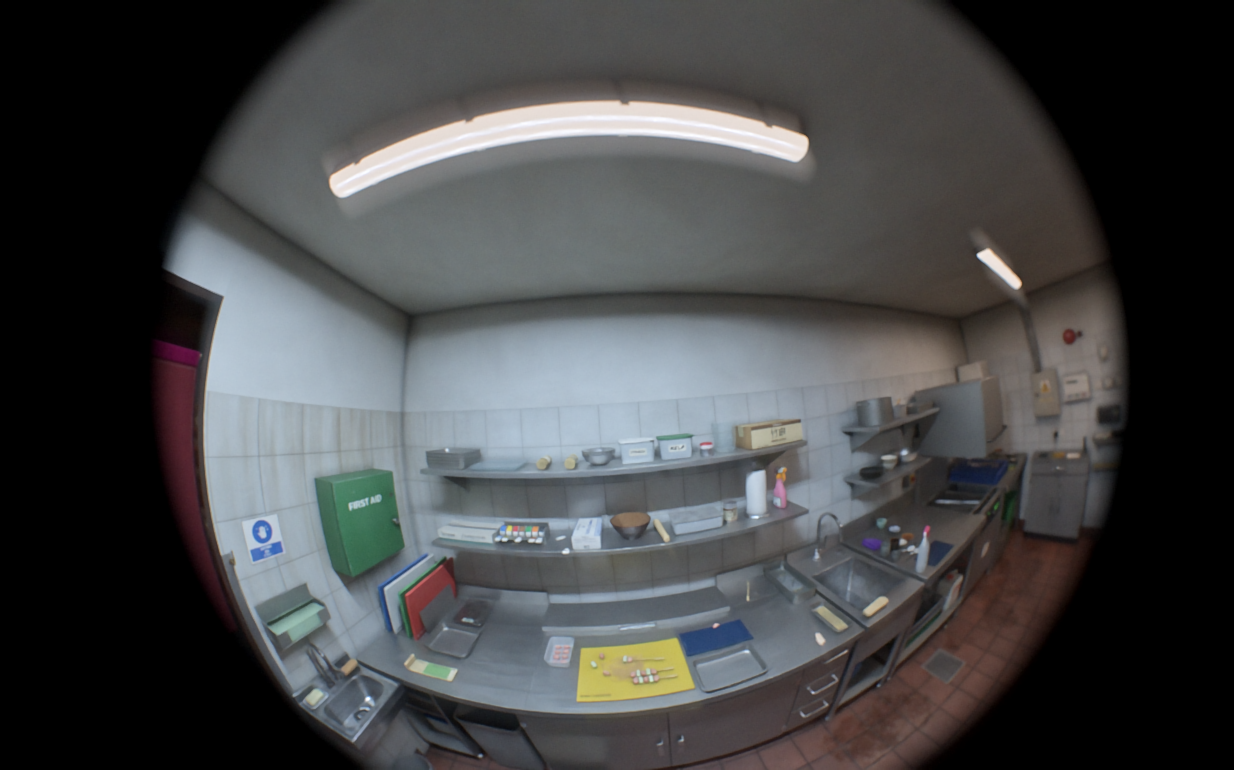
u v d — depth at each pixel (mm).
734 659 632
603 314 1384
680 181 663
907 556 849
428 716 376
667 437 1123
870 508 1349
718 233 923
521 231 813
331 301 671
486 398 1247
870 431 1177
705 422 1340
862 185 573
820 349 1495
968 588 655
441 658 529
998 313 1296
